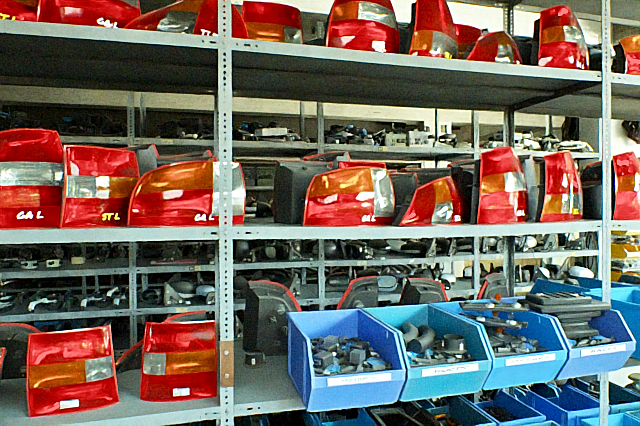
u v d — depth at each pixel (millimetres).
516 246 3686
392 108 7409
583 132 4223
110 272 2768
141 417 1364
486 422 2073
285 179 1751
